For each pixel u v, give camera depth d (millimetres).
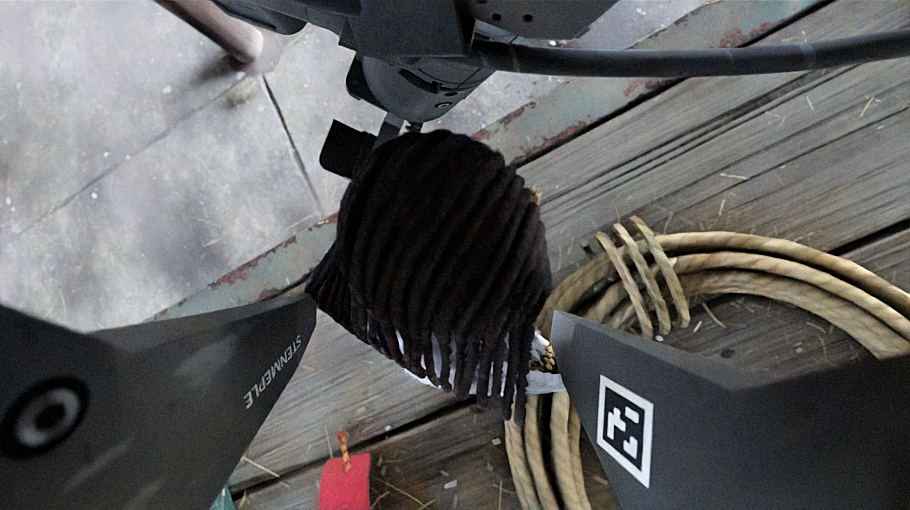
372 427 367
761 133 297
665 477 62
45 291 1743
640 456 67
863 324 252
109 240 1659
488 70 126
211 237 1527
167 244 1580
